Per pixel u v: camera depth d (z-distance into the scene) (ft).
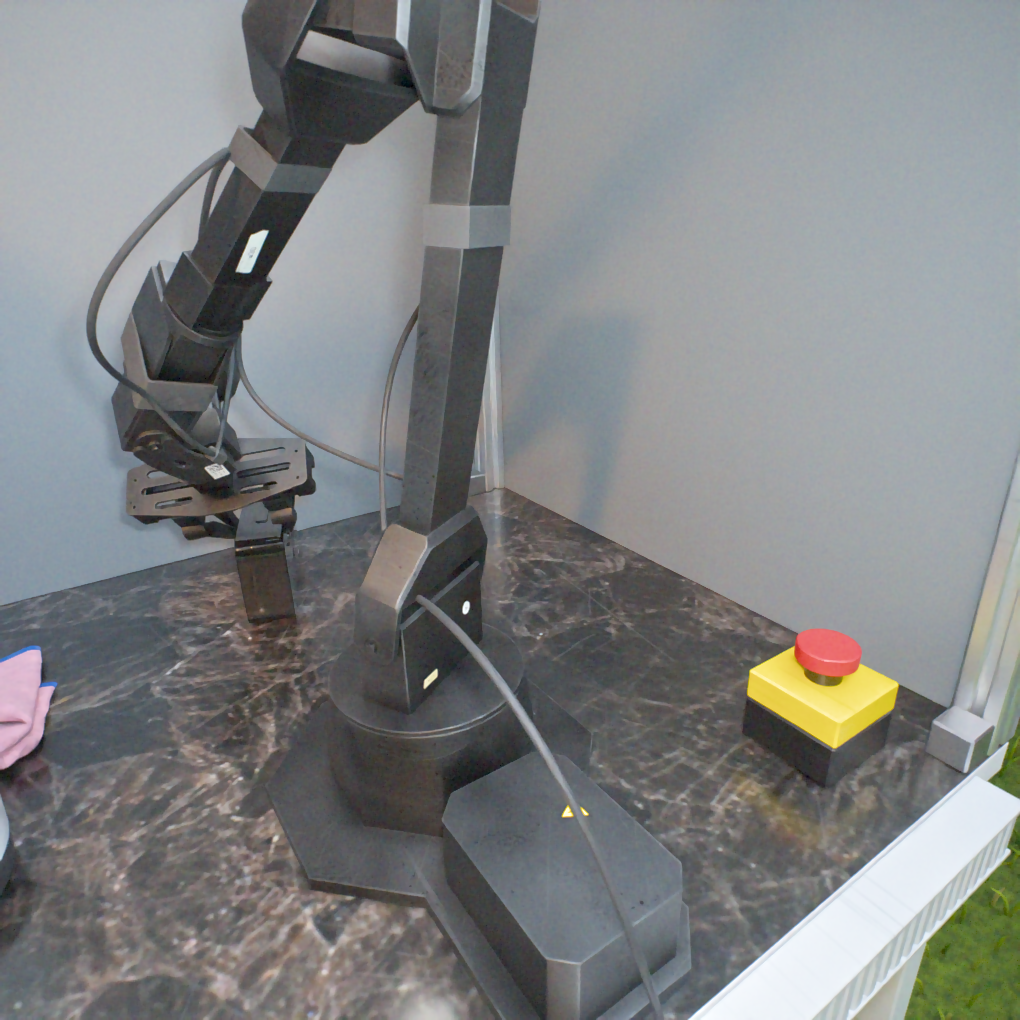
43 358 2.148
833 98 1.585
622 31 2.034
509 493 3.125
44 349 2.143
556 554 2.540
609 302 2.344
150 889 1.286
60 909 1.253
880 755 1.557
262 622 2.151
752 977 1.120
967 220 1.422
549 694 1.788
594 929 1.002
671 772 1.525
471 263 1.047
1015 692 1.523
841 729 1.415
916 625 1.714
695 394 2.126
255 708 1.765
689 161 1.947
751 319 1.900
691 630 2.049
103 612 2.232
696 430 2.157
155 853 1.360
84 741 1.666
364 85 1.064
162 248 2.237
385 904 1.246
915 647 1.729
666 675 1.850
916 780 1.486
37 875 1.320
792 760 1.527
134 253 2.198
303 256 2.487
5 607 2.278
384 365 2.786
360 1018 1.067
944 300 1.492
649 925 1.033
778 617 2.062
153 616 2.201
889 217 1.545
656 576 2.364
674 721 1.680
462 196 0.985
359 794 1.341
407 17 0.846
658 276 2.139
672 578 2.348
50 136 1.998
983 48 1.333
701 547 2.255
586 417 2.588
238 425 2.538
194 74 2.145
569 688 1.809
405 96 1.160
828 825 1.382
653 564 2.447
